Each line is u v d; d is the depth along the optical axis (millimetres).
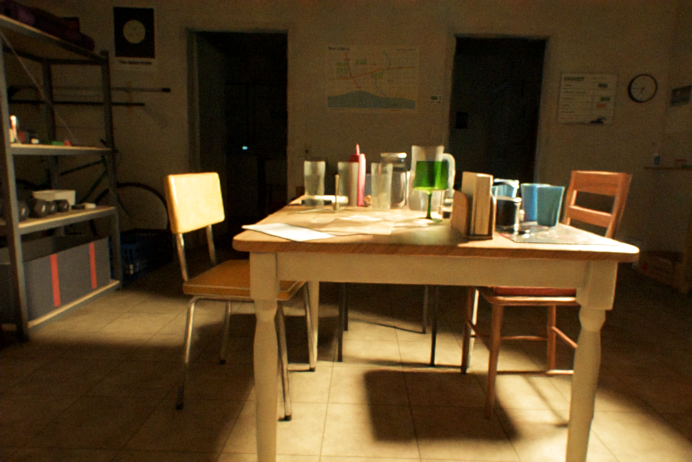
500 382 1889
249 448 1420
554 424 1595
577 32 4046
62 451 1384
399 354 2136
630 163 4229
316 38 4081
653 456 1434
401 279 937
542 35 4054
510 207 1147
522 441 1492
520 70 6504
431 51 4087
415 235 982
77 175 4309
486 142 6676
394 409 1664
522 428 1566
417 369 1987
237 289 1519
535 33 4039
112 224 2945
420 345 2247
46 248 2840
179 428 1515
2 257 2492
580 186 1759
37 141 2295
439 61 4101
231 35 5774
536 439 1505
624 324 2623
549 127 4172
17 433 1467
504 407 1697
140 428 1510
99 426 1515
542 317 2705
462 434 1522
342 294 1985
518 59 6479
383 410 1655
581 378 960
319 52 4100
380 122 4195
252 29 4085
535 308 2870
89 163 4289
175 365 1967
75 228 4394
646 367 2068
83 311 2608
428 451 1428
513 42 5763
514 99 5682
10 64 4149
